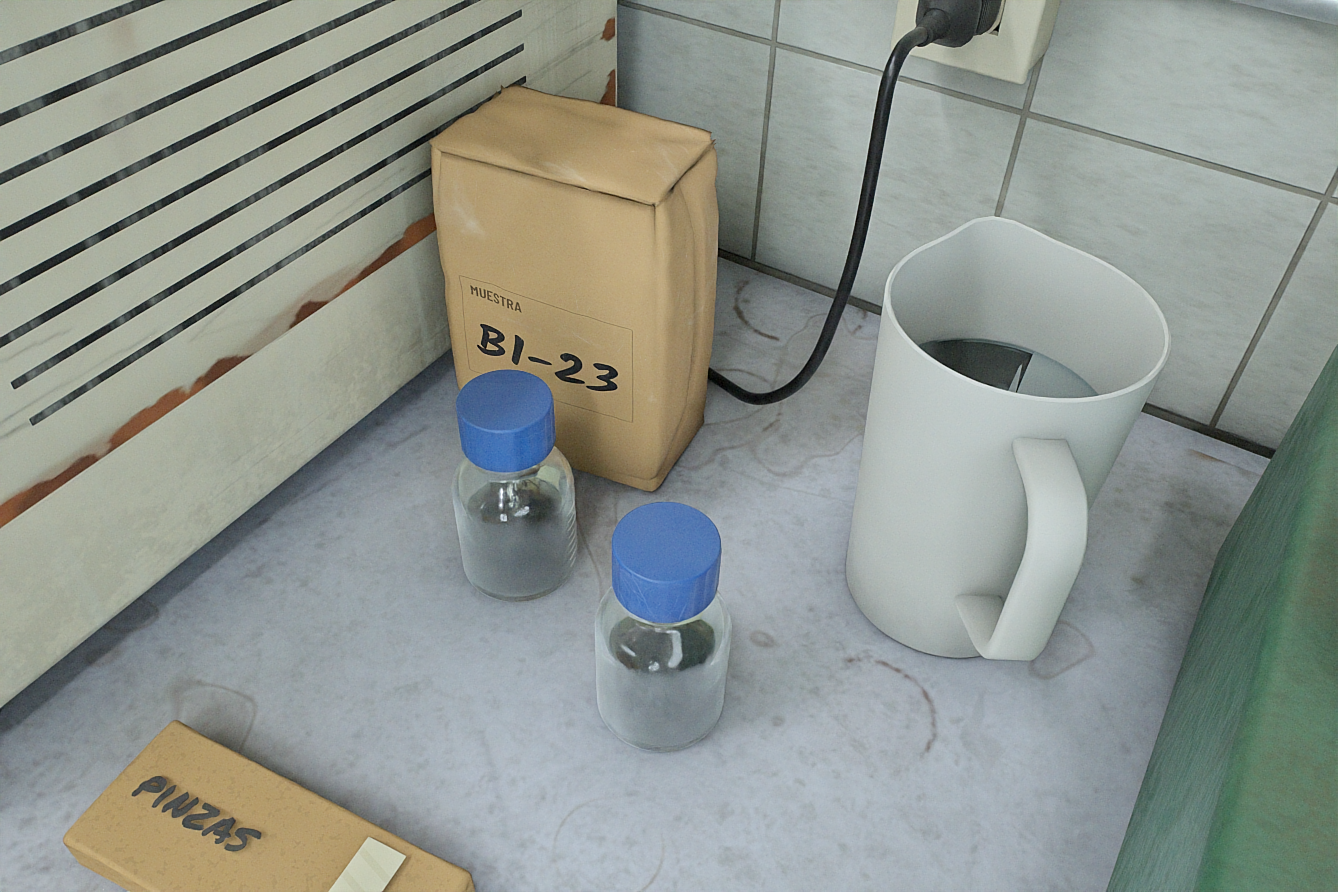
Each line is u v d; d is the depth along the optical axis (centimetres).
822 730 46.7
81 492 42.4
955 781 45.1
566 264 48.3
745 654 49.5
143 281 41.1
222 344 45.7
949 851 42.8
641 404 52.1
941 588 46.0
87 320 39.6
